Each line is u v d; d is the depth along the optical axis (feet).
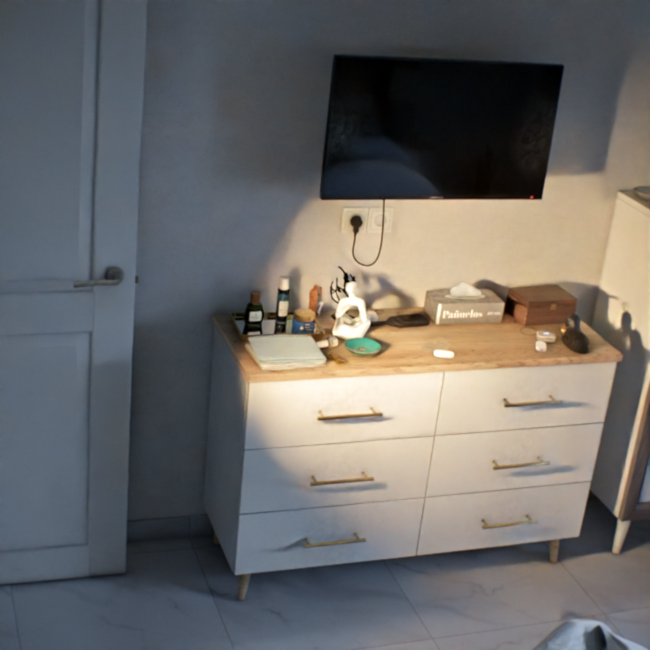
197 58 11.193
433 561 13.338
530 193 12.164
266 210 12.047
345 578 12.881
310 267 12.463
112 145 10.624
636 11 12.430
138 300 12.009
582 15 12.254
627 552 13.861
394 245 12.668
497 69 11.483
